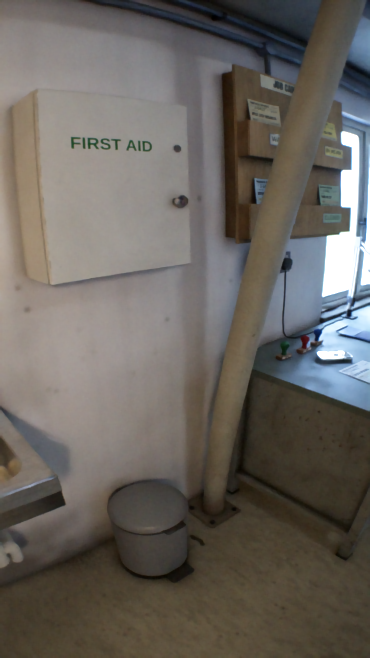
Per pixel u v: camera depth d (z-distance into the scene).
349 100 1.454
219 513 1.472
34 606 1.020
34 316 0.924
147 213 0.854
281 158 0.793
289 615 0.973
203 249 1.192
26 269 0.867
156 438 1.324
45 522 1.130
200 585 1.130
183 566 1.181
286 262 1.349
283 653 0.829
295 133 0.747
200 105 1.013
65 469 1.119
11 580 1.109
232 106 1.035
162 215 0.880
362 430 1.072
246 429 1.475
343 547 1.179
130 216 0.830
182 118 0.823
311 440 1.236
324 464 1.216
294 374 1.227
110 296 1.041
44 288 0.919
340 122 1.348
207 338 1.324
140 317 1.124
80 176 0.730
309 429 1.232
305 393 1.138
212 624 0.964
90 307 1.014
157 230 0.885
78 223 0.762
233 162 1.109
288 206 0.847
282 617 0.969
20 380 0.949
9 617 0.962
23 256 0.862
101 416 1.145
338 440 1.149
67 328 0.990
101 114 0.707
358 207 1.829
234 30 0.985
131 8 0.754
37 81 0.731
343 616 0.938
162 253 0.914
